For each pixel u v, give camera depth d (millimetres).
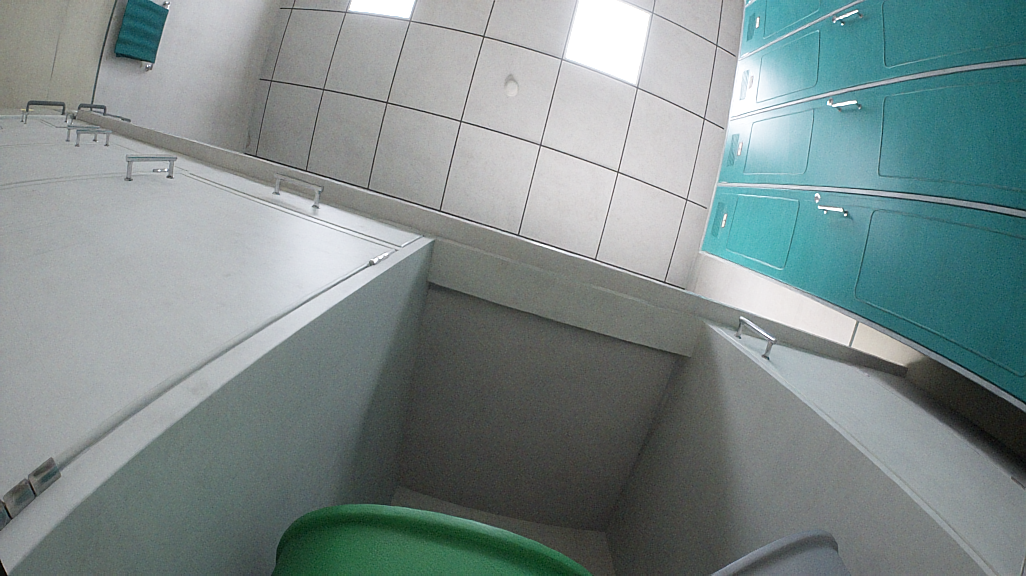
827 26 849
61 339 69
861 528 184
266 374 169
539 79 2441
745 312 668
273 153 2495
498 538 154
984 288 270
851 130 758
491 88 2450
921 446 235
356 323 313
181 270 194
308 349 222
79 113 557
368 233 498
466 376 682
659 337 641
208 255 236
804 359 567
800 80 1027
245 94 2292
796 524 273
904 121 537
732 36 2363
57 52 476
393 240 506
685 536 469
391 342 462
